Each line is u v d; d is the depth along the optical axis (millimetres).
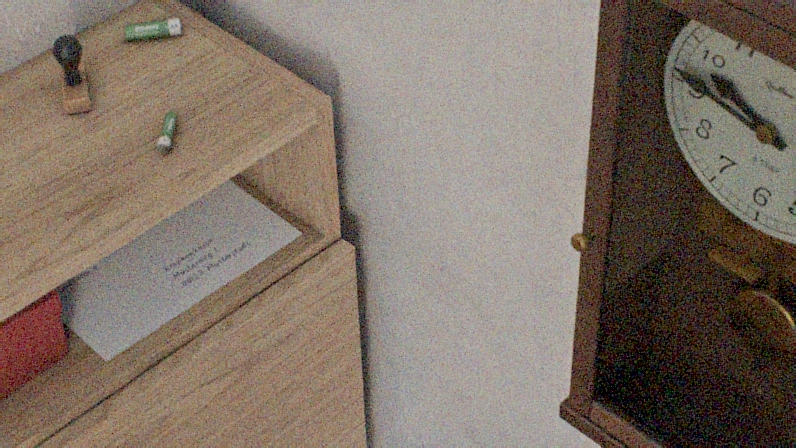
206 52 1371
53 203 1231
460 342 1462
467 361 1470
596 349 1129
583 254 1077
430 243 1411
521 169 1252
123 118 1306
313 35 1377
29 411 1272
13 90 1338
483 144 1272
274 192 1444
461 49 1229
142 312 1349
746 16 855
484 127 1259
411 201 1398
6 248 1194
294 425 1493
